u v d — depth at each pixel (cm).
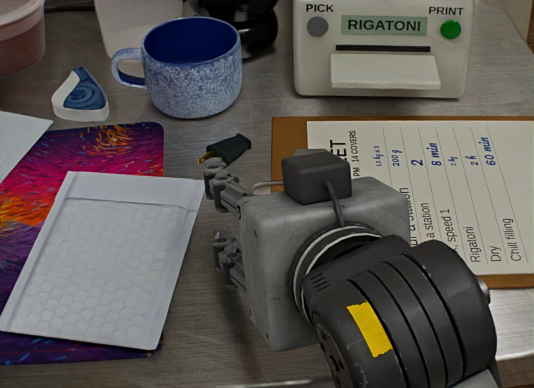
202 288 63.4
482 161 73.5
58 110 80.7
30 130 79.1
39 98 84.0
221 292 63.1
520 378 59.3
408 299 36.5
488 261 64.0
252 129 78.8
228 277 57.1
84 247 64.9
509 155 74.1
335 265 42.7
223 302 62.3
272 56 88.8
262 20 86.1
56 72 87.8
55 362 57.9
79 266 63.3
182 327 60.5
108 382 56.7
